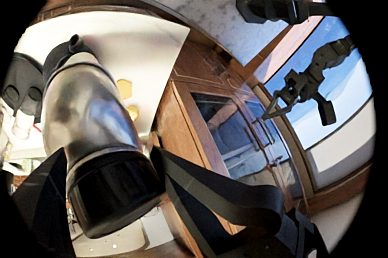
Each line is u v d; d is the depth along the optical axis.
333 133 0.430
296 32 0.435
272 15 0.171
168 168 0.059
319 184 0.512
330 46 0.065
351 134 0.263
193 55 0.684
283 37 0.501
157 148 0.065
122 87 0.323
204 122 0.356
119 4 0.460
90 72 0.052
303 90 0.137
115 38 0.190
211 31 0.283
